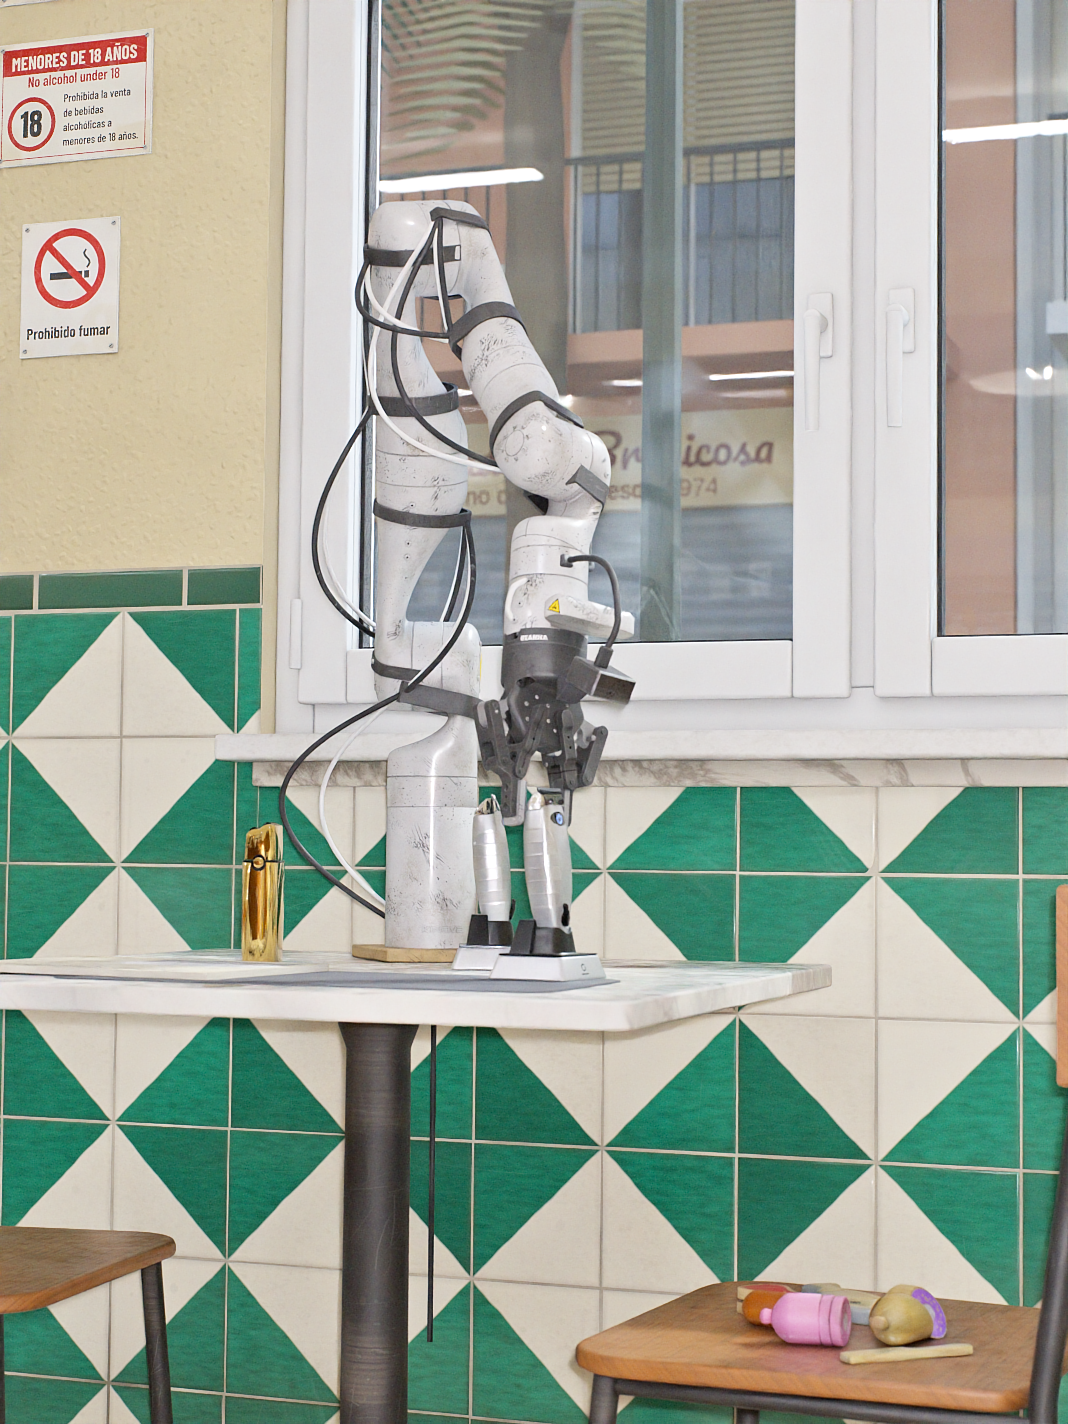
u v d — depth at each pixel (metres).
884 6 2.611
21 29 2.960
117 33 2.909
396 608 2.427
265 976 2.074
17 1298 2.174
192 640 2.834
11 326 2.941
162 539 2.855
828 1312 1.970
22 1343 2.857
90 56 2.920
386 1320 2.198
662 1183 2.607
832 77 2.626
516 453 2.142
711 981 2.097
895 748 2.488
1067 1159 1.807
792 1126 2.563
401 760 2.440
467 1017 1.838
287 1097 2.760
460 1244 2.680
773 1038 2.575
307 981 2.002
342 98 2.822
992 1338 2.020
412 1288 2.696
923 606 2.560
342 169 2.817
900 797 2.544
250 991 1.901
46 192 2.936
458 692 2.435
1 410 2.939
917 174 2.588
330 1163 2.738
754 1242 2.569
